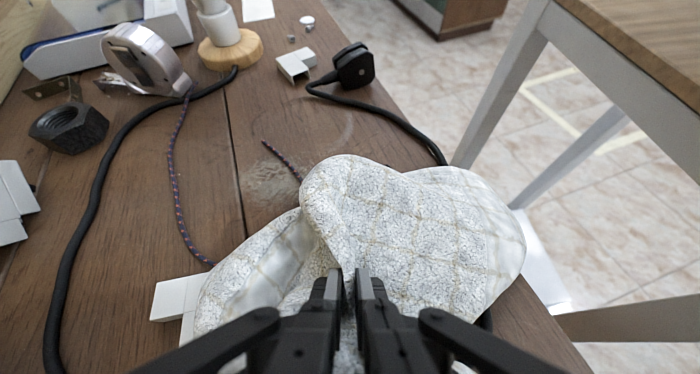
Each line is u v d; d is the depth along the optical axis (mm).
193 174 221
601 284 949
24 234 193
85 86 302
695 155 215
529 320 149
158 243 187
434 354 77
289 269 159
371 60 251
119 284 172
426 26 1965
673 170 1200
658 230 1048
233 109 266
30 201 201
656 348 836
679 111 222
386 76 1705
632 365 815
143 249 185
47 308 166
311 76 290
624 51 256
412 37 1957
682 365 809
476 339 71
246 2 406
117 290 170
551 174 758
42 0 397
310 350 59
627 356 828
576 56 308
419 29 2017
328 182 142
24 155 244
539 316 150
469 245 144
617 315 293
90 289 171
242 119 256
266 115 258
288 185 209
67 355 151
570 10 307
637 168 1216
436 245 144
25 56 337
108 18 400
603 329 312
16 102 291
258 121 254
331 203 135
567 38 317
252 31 324
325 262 141
